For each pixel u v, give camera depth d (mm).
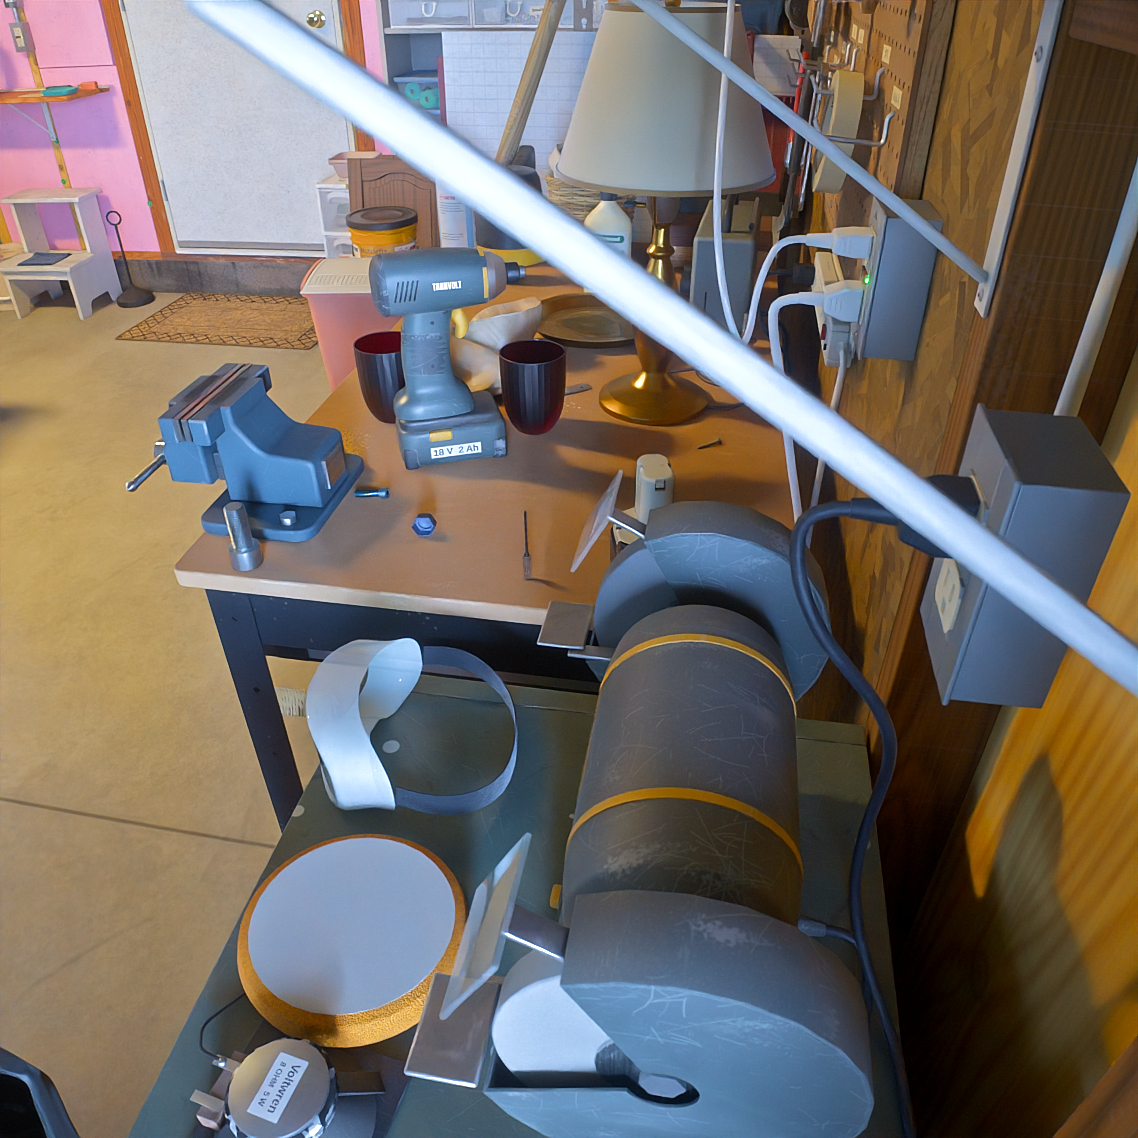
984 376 524
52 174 3919
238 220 3908
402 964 531
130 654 2029
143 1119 485
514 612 812
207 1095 481
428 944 543
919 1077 757
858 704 794
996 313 501
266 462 897
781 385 146
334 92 130
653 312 141
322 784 690
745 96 892
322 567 860
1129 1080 272
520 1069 394
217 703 1898
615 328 1376
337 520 929
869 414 878
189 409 865
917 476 155
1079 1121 300
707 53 464
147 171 3839
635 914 337
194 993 1363
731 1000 310
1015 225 474
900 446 722
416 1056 388
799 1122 358
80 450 2861
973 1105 622
